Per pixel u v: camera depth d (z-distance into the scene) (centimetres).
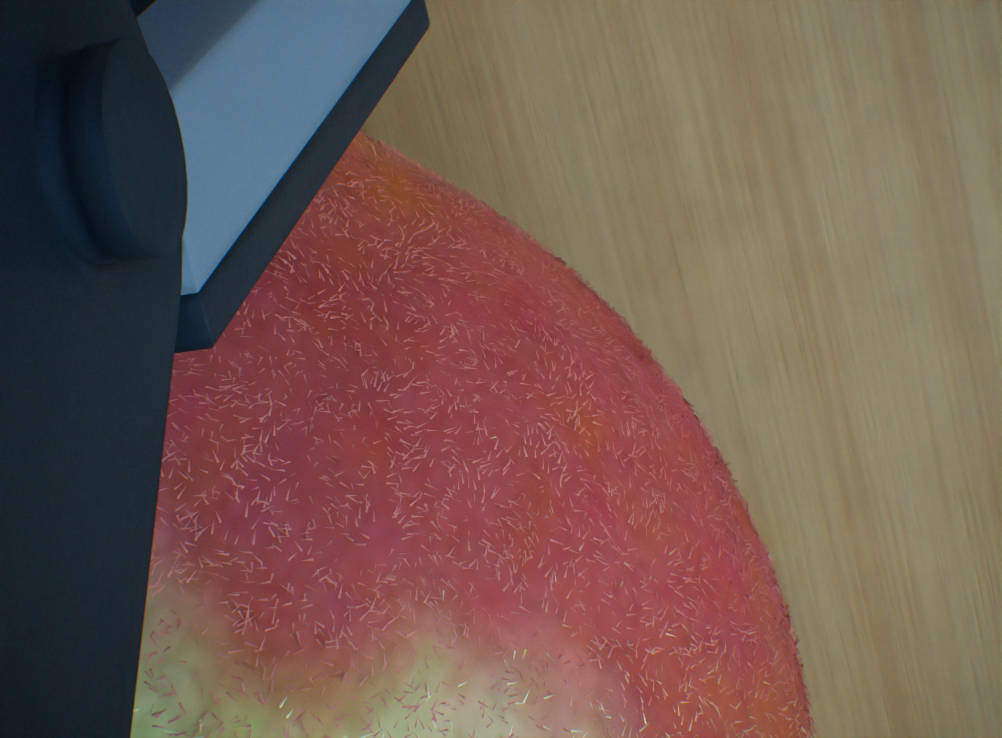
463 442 9.4
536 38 13.5
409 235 10.3
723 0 13.4
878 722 15.6
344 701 8.6
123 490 5.3
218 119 6.6
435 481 9.2
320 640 8.6
